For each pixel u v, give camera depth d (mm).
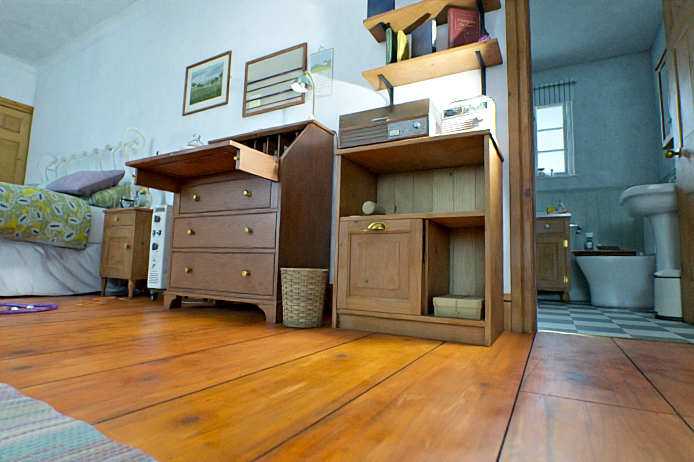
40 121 4304
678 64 2020
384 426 611
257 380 836
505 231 1678
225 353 1075
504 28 1763
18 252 2294
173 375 846
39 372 819
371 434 580
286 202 1765
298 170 1853
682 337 1532
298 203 1848
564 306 2881
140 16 3401
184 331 1393
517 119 1677
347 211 1692
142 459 475
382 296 1500
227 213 1896
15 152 4294
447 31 1905
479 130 1350
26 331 1265
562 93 3752
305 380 848
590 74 3657
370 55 2121
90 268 2663
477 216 1359
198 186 2031
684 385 859
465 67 1795
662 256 2327
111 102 3510
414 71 1850
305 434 573
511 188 1662
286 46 2451
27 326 1358
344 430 592
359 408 687
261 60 2537
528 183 1639
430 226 1490
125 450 496
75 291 2568
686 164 1958
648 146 3368
